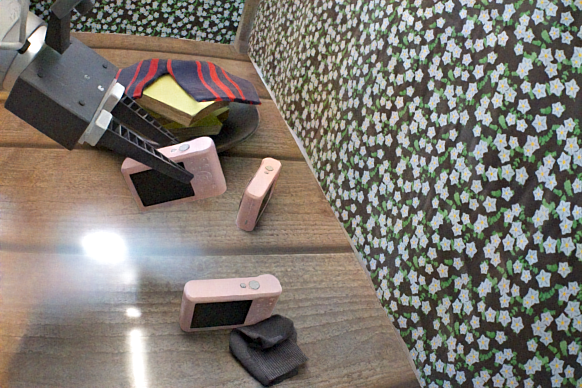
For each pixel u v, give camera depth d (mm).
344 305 512
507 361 338
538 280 314
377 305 526
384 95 535
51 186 515
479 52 381
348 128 618
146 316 419
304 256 559
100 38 936
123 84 594
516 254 342
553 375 288
